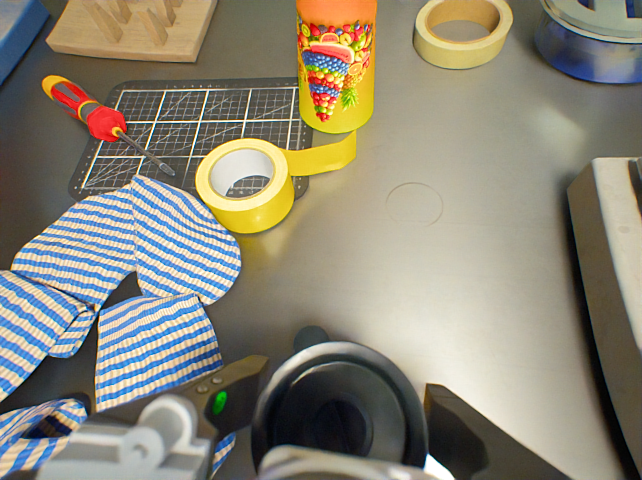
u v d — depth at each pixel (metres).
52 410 0.262
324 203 0.360
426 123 0.397
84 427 0.124
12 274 0.330
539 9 0.463
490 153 0.372
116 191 0.375
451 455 0.163
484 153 0.372
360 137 0.395
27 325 0.304
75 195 0.382
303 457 0.100
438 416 0.171
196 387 0.156
